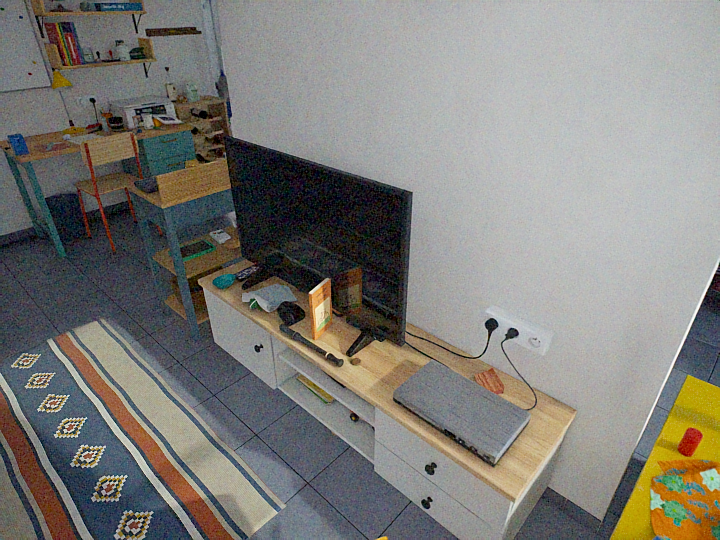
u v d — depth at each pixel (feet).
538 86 3.828
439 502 4.787
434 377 4.921
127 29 11.877
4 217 11.341
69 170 12.022
